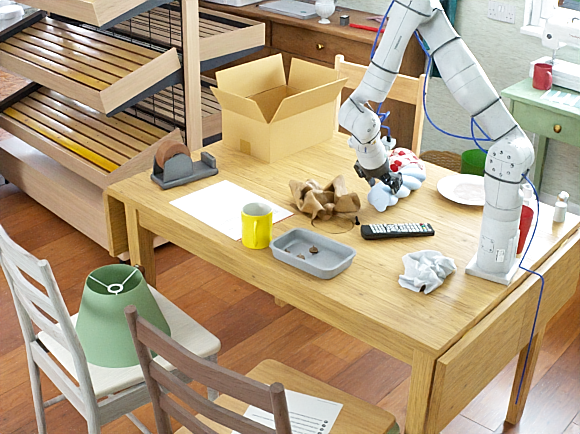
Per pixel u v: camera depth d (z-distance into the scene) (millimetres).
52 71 3287
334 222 2119
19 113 3763
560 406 2543
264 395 1359
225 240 2028
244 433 1467
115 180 3110
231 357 2793
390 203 2146
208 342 2137
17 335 2867
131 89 3009
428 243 2025
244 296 3137
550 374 2698
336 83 2465
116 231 2388
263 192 2272
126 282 2183
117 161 3233
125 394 1974
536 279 1921
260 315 3023
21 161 3712
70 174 3568
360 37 3597
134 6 2876
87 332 2033
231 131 2525
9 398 2548
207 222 2109
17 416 2471
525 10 3449
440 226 2105
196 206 2190
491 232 1826
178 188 2290
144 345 1574
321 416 1854
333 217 2143
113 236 2385
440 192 2241
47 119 3650
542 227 2106
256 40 3398
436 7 1761
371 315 1742
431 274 1821
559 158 3602
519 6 3457
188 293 3148
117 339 2015
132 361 2035
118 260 3362
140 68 3004
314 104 2486
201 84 3858
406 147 4047
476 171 3634
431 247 2007
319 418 1848
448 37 1786
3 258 1980
